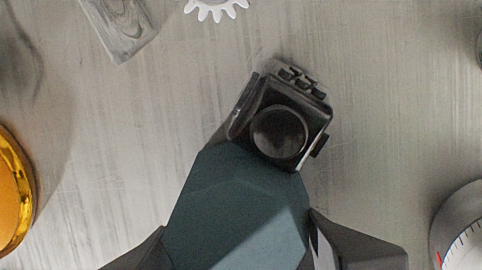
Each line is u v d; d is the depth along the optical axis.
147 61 0.277
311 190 0.289
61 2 0.271
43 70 0.284
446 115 0.269
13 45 0.281
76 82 0.284
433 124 0.271
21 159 0.295
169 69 0.277
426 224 0.289
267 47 0.268
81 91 0.285
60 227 0.313
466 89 0.263
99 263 0.318
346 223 0.293
